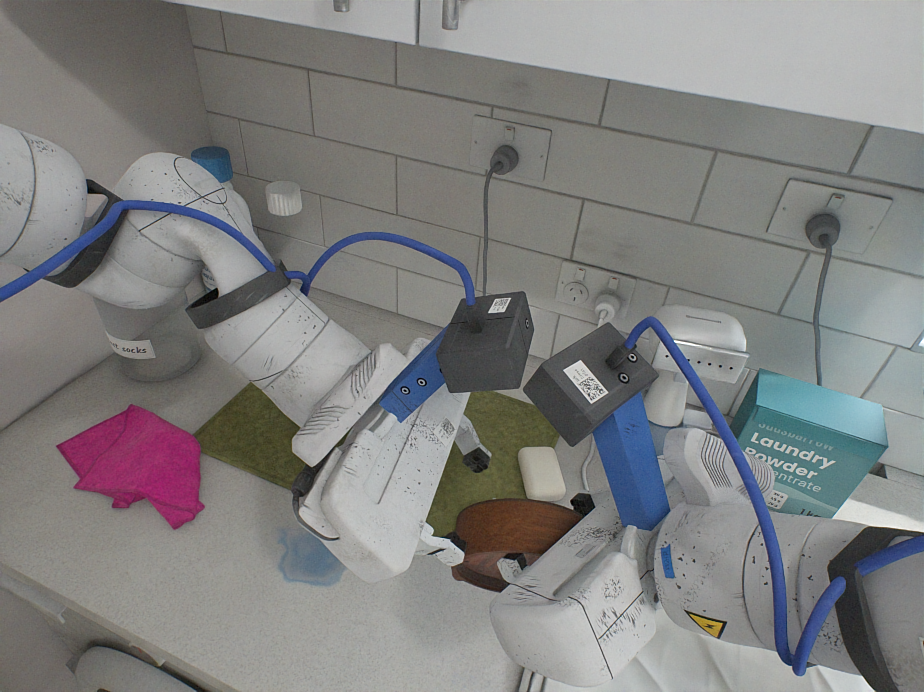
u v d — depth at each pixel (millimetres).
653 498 357
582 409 325
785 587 265
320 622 660
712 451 343
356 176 975
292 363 390
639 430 349
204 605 666
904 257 728
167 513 744
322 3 489
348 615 668
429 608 681
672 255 842
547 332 1006
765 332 854
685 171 770
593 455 878
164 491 764
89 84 816
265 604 672
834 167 702
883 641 240
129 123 890
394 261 1048
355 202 1007
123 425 860
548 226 892
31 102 752
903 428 855
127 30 844
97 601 662
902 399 831
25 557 696
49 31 747
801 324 826
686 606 319
